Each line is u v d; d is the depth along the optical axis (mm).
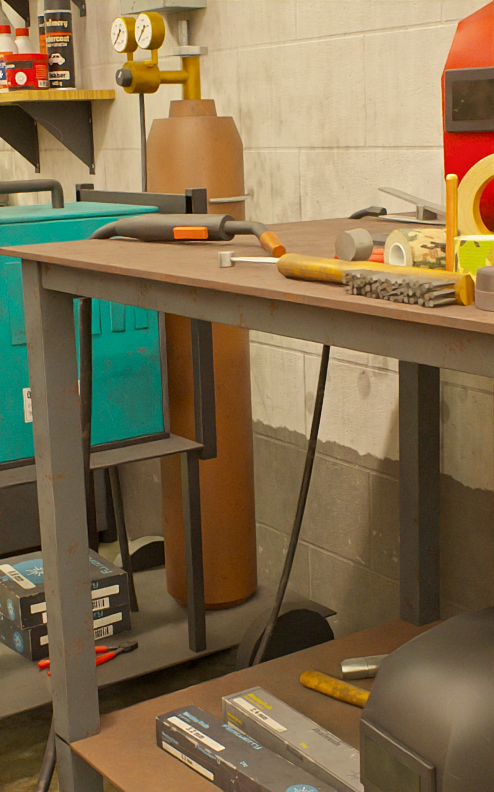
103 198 2280
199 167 2180
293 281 1191
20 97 2832
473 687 1254
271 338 2566
